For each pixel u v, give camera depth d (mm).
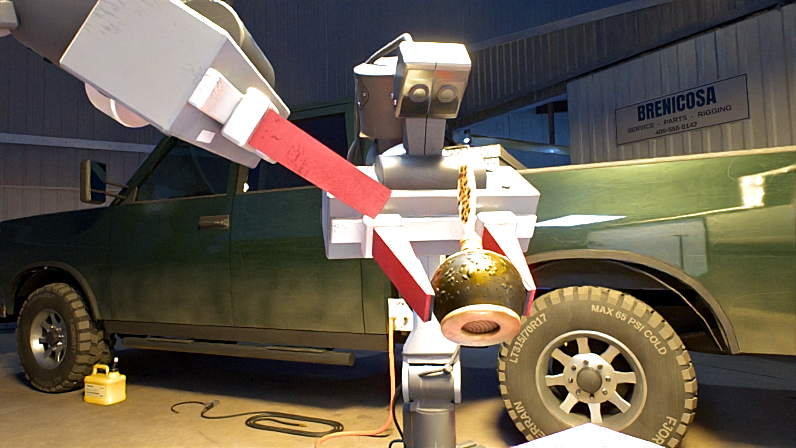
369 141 2919
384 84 342
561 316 2339
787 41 4836
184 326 3376
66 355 3812
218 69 195
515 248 274
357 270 2805
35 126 7827
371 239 289
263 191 3152
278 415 3205
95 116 8272
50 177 7887
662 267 2162
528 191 315
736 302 2076
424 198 302
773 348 2033
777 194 2039
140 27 185
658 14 6028
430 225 305
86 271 3765
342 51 10834
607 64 6471
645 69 6043
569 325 2331
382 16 11449
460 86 309
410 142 327
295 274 2980
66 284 3991
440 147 330
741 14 5168
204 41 185
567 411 2372
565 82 7168
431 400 702
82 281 3740
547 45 7450
